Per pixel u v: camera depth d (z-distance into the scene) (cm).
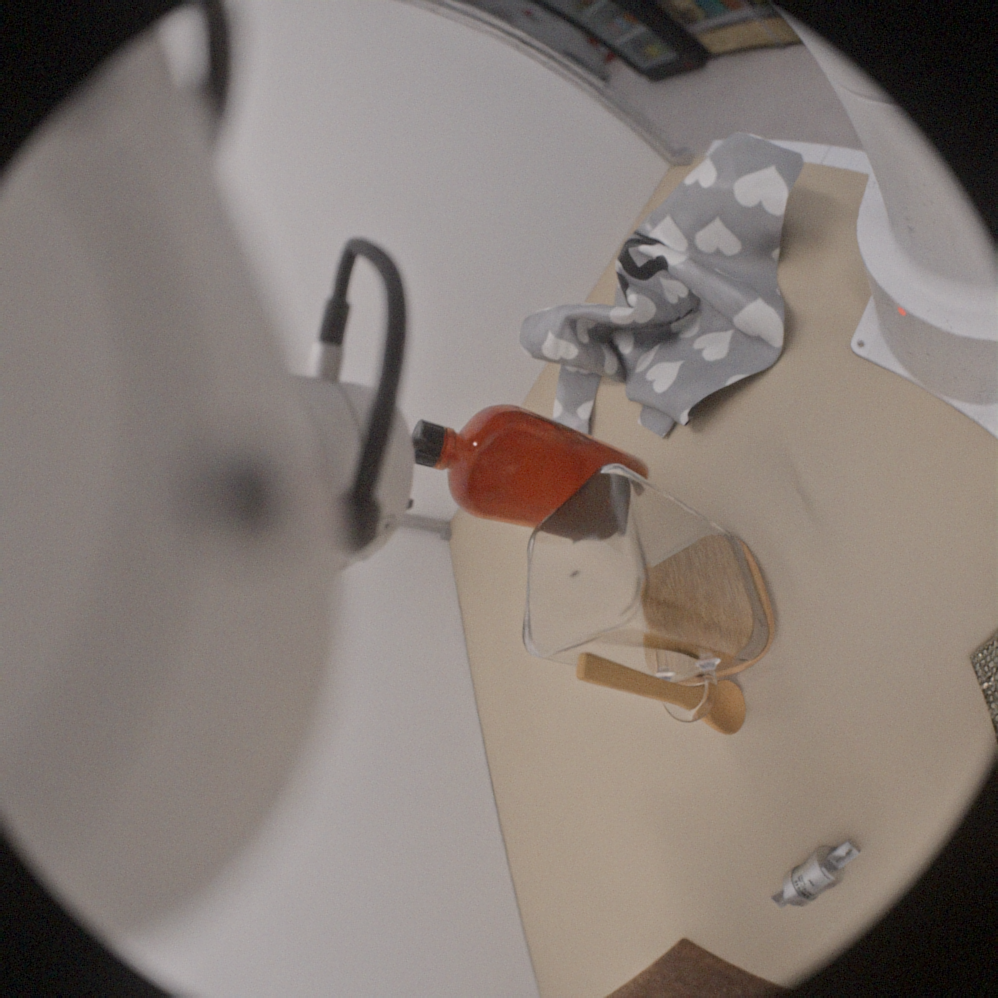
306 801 28.2
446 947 20.2
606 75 185.9
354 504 6.9
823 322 15.4
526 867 28.2
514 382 49.8
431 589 58.8
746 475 20.6
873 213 6.9
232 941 12.2
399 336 6.3
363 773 33.5
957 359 5.5
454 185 29.2
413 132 24.0
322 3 9.7
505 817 34.4
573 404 37.1
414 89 20.3
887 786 6.8
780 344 17.8
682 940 10.9
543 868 26.2
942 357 6.4
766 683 16.2
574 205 32.2
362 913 20.9
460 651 52.5
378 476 7.0
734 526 20.9
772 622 15.2
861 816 7.2
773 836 11.2
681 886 14.3
